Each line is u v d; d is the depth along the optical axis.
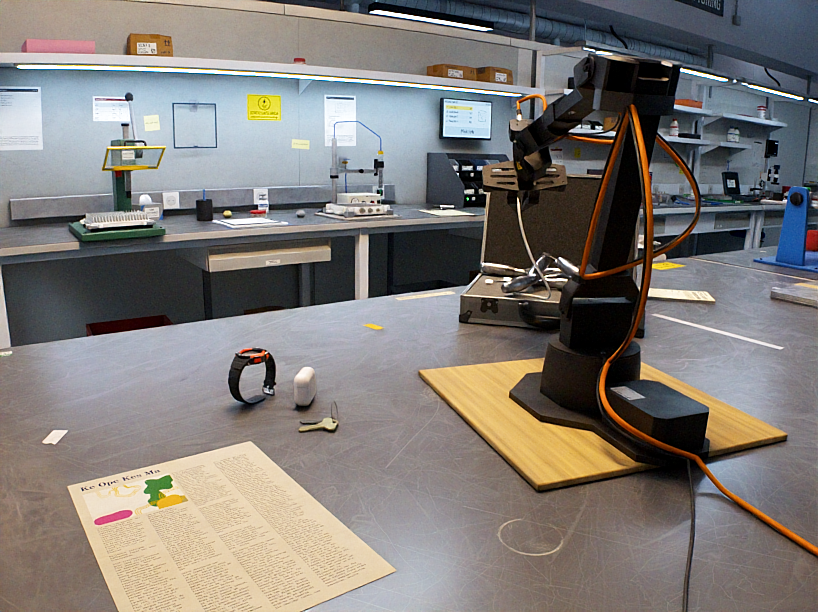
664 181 5.618
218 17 3.186
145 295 3.325
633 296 0.833
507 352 1.104
